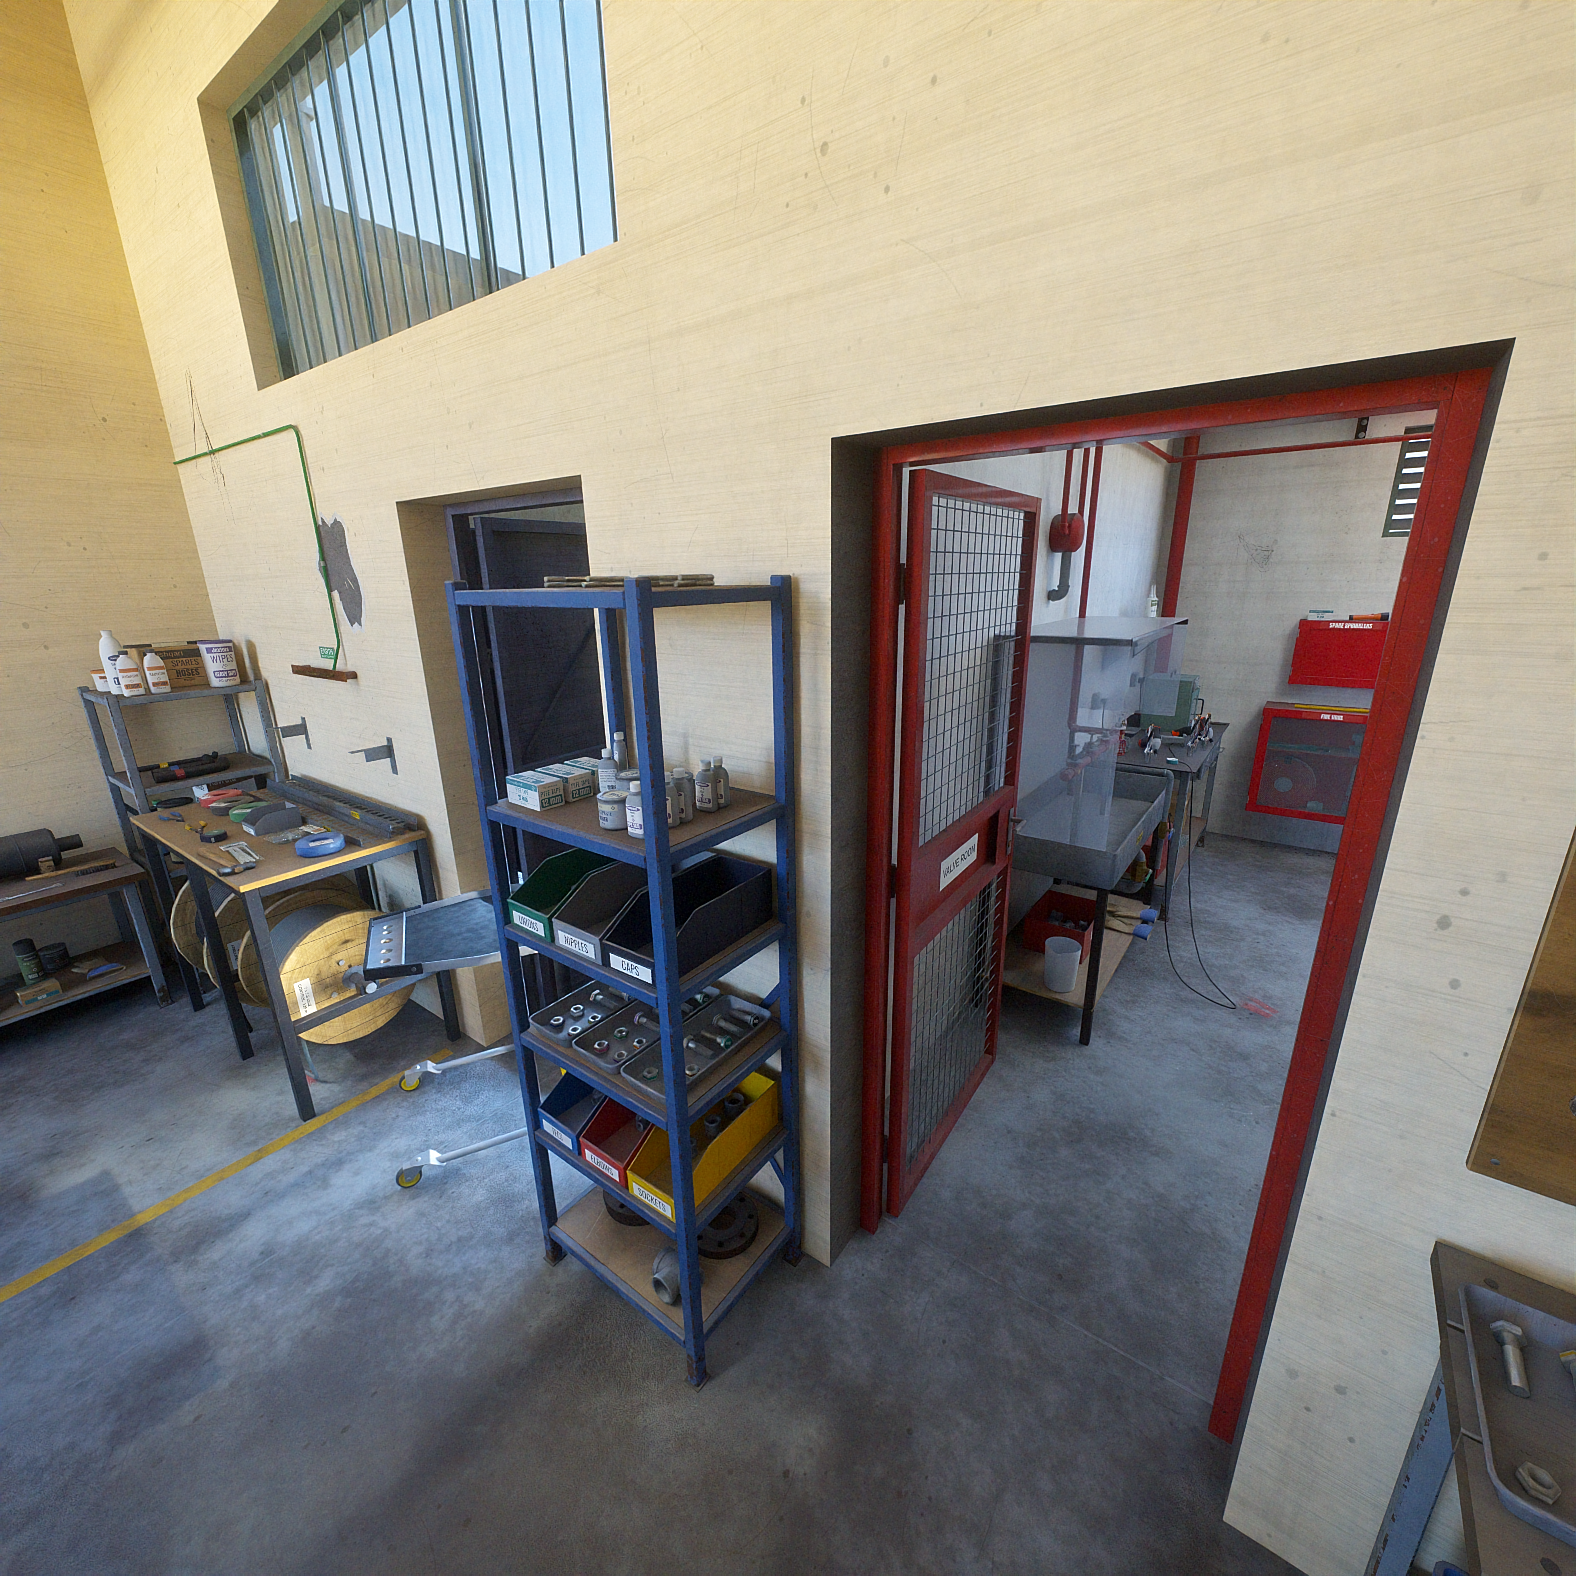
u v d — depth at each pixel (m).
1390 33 0.833
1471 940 0.993
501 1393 1.702
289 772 3.521
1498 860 0.956
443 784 2.635
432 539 2.461
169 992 3.403
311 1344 1.819
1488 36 0.792
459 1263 2.028
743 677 1.653
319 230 2.391
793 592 1.514
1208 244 0.976
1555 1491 0.781
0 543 2.993
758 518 1.520
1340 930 1.217
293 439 2.653
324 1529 1.463
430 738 2.598
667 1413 1.655
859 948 1.823
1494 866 0.960
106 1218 2.192
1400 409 1.044
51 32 2.882
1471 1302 0.983
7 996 3.027
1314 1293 1.236
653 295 1.538
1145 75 0.971
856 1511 1.477
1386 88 0.845
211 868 2.428
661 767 1.271
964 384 1.207
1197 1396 1.674
